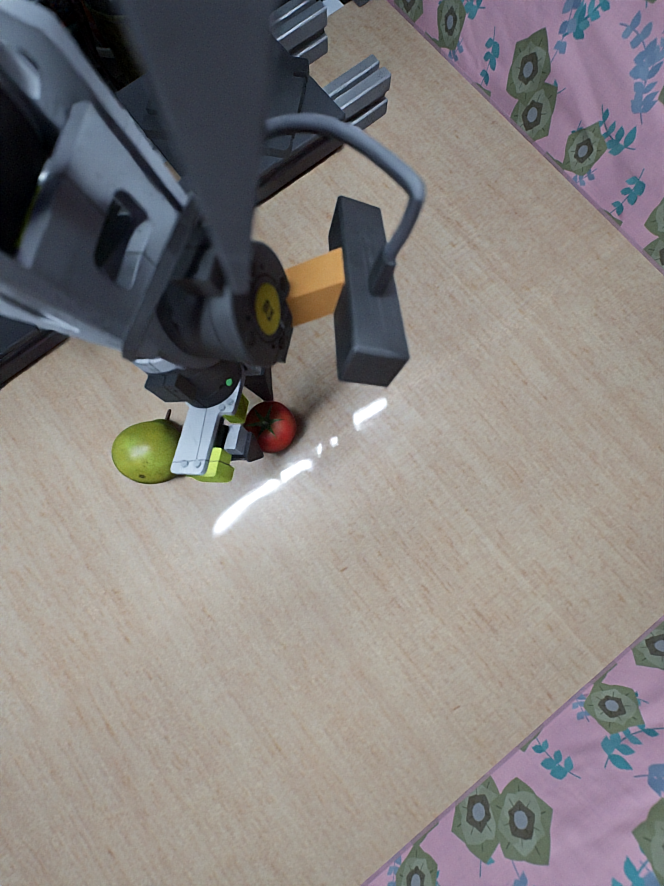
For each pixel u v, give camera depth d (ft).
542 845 0.765
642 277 1.178
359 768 0.991
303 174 1.261
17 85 0.323
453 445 1.113
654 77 0.908
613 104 1.007
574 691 1.007
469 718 1.003
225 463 0.732
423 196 0.360
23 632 1.062
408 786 0.982
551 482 1.090
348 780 0.987
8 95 0.308
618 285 1.176
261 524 1.091
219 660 1.039
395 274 1.199
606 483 1.086
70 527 1.103
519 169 1.245
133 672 1.039
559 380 1.135
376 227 0.562
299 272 0.532
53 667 1.046
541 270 1.190
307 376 1.155
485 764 0.986
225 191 0.188
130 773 1.002
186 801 0.989
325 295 0.509
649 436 1.104
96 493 1.116
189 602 1.063
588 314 1.164
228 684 1.029
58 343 1.190
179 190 0.426
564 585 1.047
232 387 0.747
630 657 0.988
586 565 1.054
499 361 1.148
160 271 0.338
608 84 0.989
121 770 1.003
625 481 1.086
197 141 0.166
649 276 1.178
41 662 1.048
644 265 1.184
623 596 1.040
